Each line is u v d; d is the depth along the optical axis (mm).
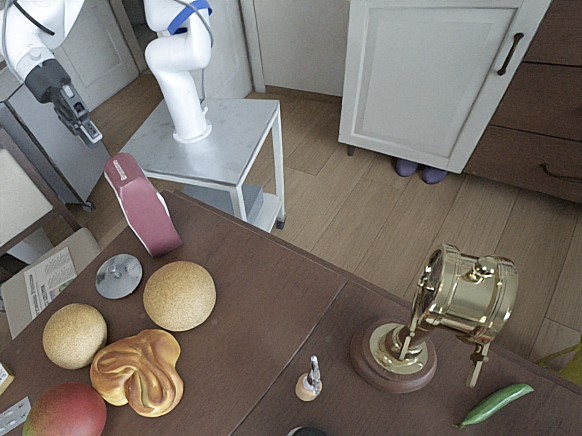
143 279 603
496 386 289
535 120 739
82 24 2401
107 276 619
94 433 401
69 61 2510
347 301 423
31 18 485
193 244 604
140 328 542
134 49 2804
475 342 190
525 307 794
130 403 430
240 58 1857
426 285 224
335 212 1298
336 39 1409
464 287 190
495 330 176
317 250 1235
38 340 613
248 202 1143
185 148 929
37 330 630
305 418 361
